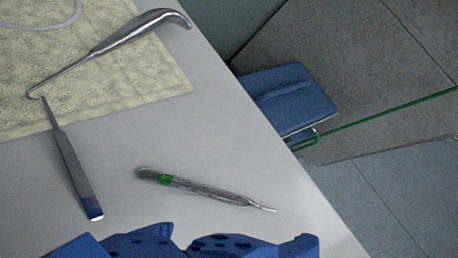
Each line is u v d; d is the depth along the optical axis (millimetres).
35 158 211
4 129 208
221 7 864
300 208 278
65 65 245
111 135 239
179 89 278
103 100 245
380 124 920
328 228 281
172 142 257
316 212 283
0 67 224
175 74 283
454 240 1694
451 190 1877
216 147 272
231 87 308
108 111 242
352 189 1564
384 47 804
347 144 1055
